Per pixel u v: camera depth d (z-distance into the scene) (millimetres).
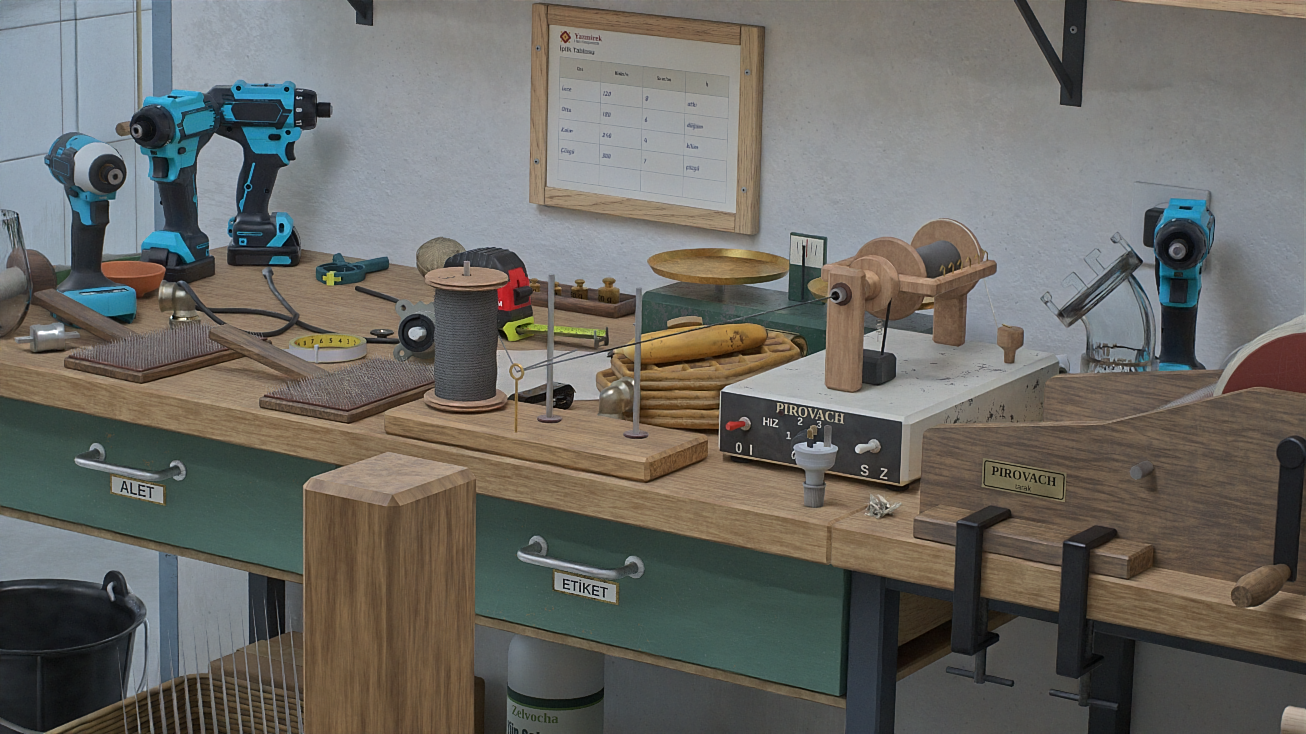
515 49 3788
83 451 3467
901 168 3539
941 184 3516
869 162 3560
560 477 3050
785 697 3748
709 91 3640
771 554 3016
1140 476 2756
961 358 3208
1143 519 2787
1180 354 3278
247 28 3999
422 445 3133
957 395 3064
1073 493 2819
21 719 4224
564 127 3755
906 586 2951
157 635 5093
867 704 2995
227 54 4024
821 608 2997
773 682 3053
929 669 3636
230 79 4029
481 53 3815
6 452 3530
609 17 3688
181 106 3767
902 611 3108
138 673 4916
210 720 3899
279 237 3899
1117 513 2799
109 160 3523
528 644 3725
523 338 3570
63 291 3573
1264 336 2730
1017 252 3482
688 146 3668
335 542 1350
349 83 3929
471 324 3131
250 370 3399
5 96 6230
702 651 3078
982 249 3211
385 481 1353
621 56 3695
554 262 3813
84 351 3385
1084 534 2780
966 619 2825
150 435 3411
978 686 3606
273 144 3884
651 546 3088
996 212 3486
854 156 3568
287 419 3219
